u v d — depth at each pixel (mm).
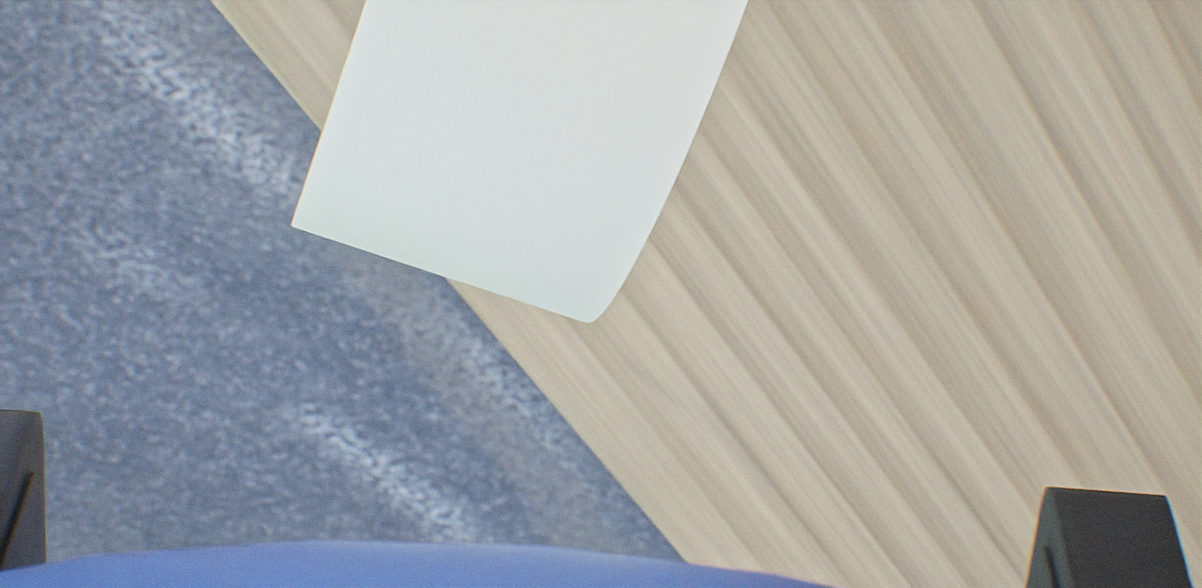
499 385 1930
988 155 240
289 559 70
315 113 254
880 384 269
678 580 71
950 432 272
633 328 269
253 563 70
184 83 1740
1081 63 229
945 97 235
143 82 1748
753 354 269
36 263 1924
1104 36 226
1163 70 228
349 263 1853
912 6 228
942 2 227
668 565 72
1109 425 267
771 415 276
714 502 290
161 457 2090
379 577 69
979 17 227
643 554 2063
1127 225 243
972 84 233
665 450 284
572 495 2020
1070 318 255
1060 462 273
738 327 266
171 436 2064
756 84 239
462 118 161
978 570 290
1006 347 260
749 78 238
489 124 161
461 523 2079
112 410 2052
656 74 158
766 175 248
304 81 250
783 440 279
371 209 169
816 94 238
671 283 263
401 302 1876
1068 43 227
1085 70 229
